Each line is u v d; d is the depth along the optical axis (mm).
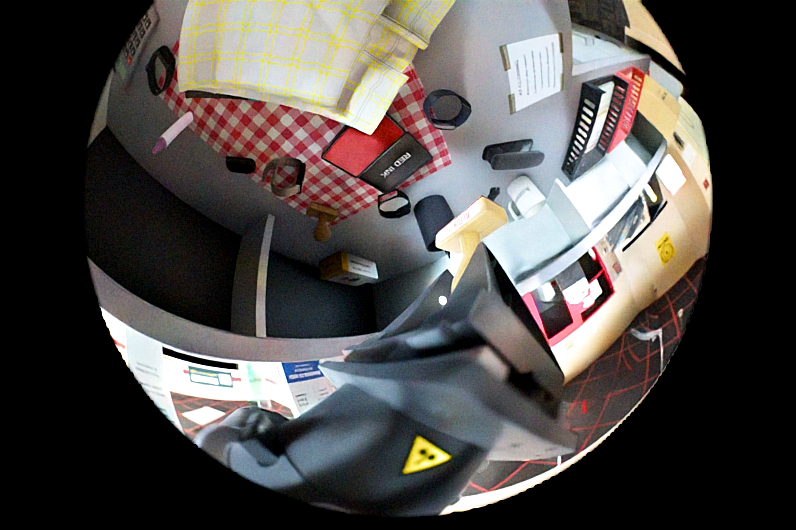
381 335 74
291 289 431
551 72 196
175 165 151
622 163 395
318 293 518
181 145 138
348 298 637
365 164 271
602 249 2029
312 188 298
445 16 135
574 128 311
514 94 233
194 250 211
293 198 303
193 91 95
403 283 765
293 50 118
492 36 156
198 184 202
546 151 369
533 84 218
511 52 174
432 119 245
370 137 238
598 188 497
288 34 101
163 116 86
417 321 87
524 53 173
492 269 86
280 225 351
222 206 260
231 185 236
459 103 239
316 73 147
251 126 182
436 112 245
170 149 128
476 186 410
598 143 373
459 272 110
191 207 229
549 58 174
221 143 177
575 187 574
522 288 398
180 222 192
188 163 166
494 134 298
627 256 1479
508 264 602
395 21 122
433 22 136
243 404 1427
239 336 130
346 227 412
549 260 520
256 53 104
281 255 451
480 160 344
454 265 707
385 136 242
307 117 204
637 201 269
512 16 126
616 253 1781
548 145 352
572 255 355
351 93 181
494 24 140
